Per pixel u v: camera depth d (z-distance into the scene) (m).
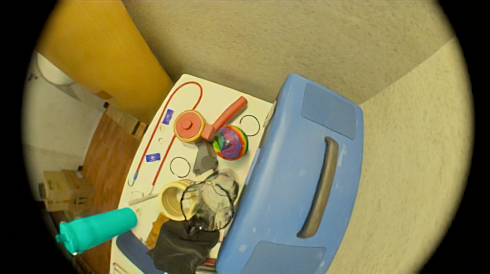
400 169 0.111
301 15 0.164
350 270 0.085
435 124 0.060
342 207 0.143
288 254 0.116
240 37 0.264
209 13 0.217
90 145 0.898
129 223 0.201
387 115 0.174
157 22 0.262
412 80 0.110
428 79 0.072
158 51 0.412
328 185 0.138
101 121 1.024
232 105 0.336
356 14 0.111
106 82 0.203
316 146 0.175
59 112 0.440
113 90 0.238
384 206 0.111
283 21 0.190
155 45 0.377
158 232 0.225
